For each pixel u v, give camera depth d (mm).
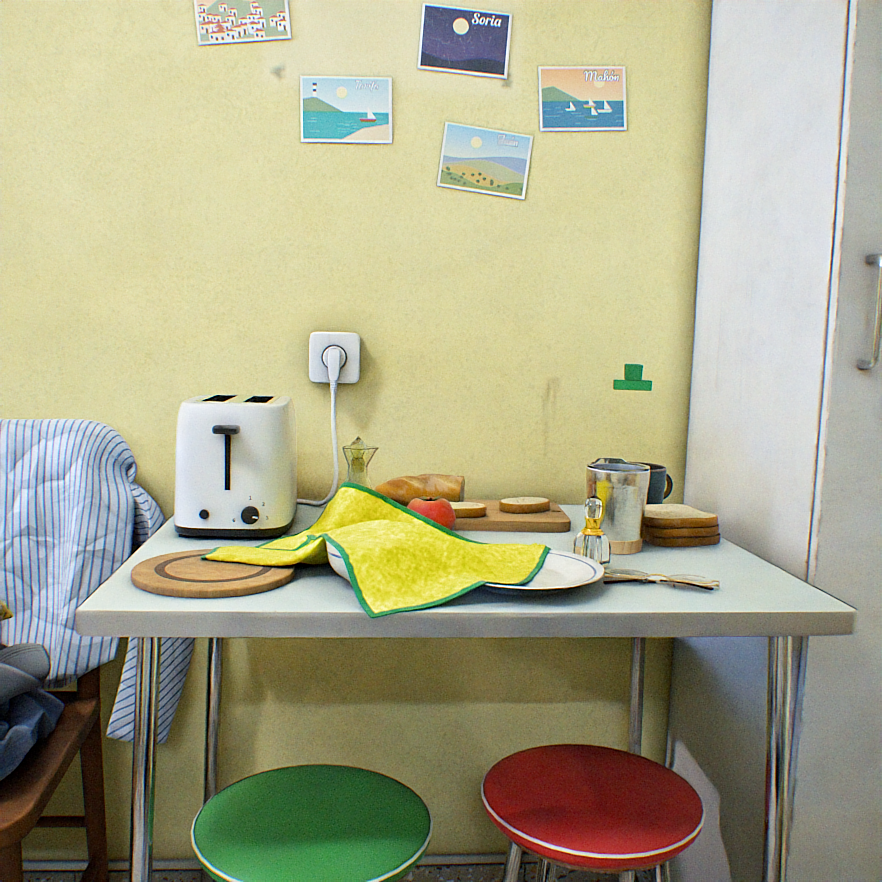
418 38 1408
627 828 1017
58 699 1322
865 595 1099
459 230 1450
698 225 1486
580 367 1496
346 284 1443
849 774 1126
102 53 1365
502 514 1313
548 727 1567
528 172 1449
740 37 1322
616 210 1470
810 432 1102
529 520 1274
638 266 1485
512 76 1428
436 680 1537
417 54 1410
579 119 1444
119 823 1514
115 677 1483
